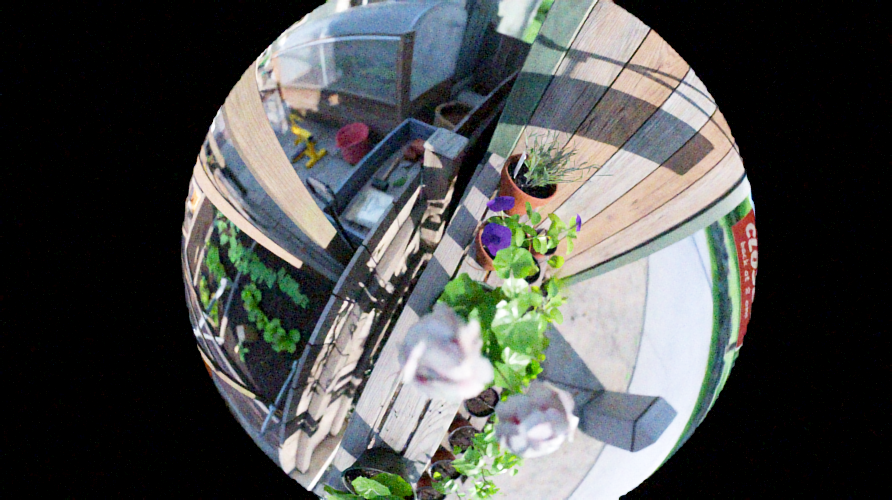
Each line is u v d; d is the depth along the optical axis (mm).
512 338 218
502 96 1113
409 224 703
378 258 626
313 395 437
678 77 144
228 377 180
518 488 960
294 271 800
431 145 508
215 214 689
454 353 124
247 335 540
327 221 451
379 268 631
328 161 1594
